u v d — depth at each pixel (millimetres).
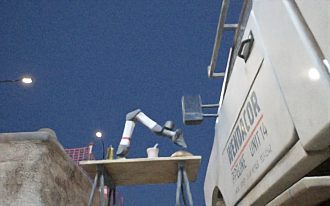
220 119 2268
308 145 899
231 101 1873
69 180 2918
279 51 1081
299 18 961
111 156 2004
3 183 2061
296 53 944
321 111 807
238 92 1689
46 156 2324
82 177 3307
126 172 1821
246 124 1549
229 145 1987
